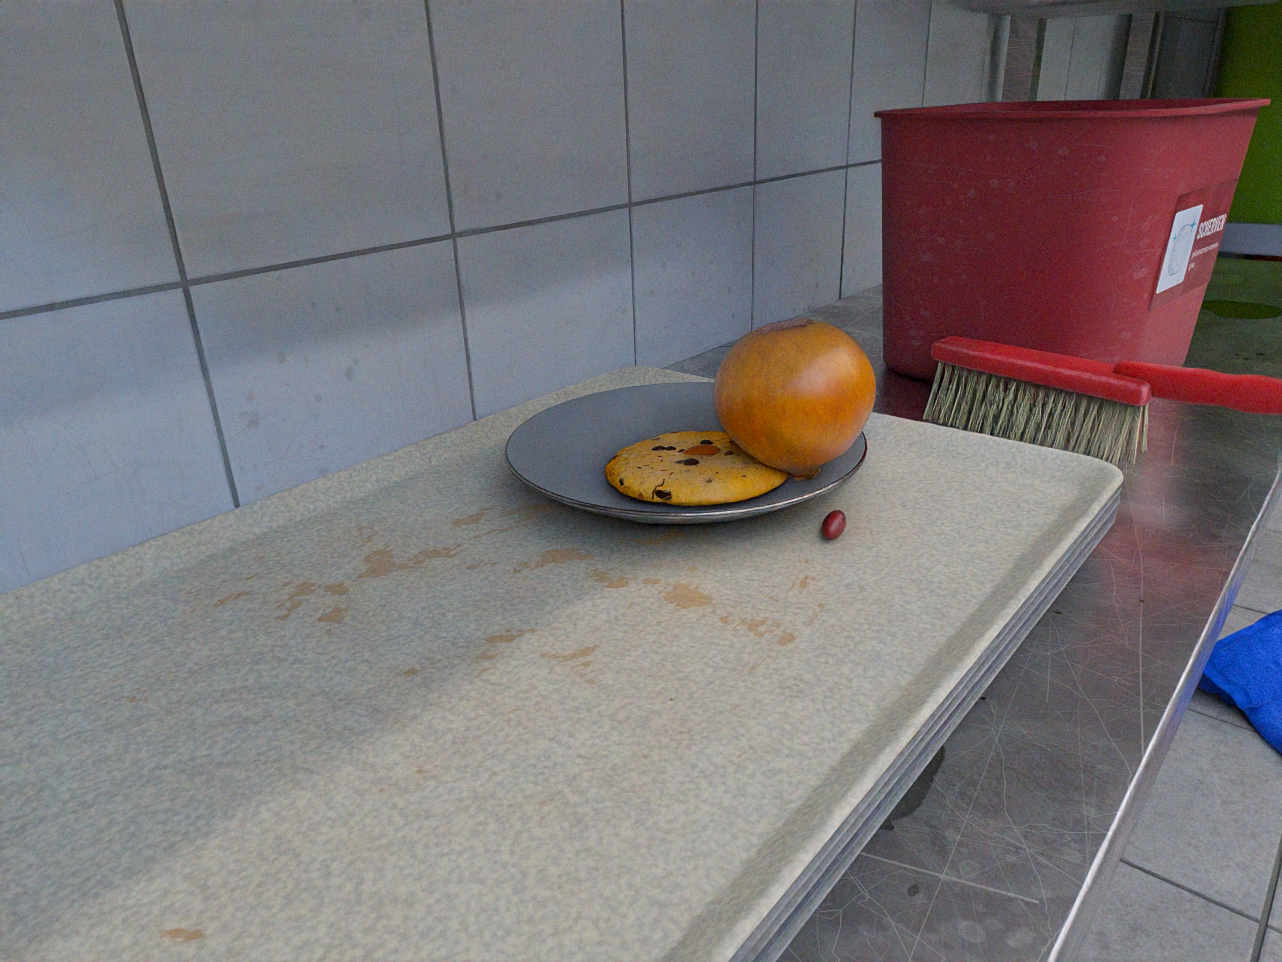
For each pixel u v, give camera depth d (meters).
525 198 0.709
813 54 0.970
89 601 0.427
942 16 1.179
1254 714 0.708
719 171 0.891
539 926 0.254
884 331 0.815
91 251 0.485
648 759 0.315
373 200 0.608
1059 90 1.585
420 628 0.397
